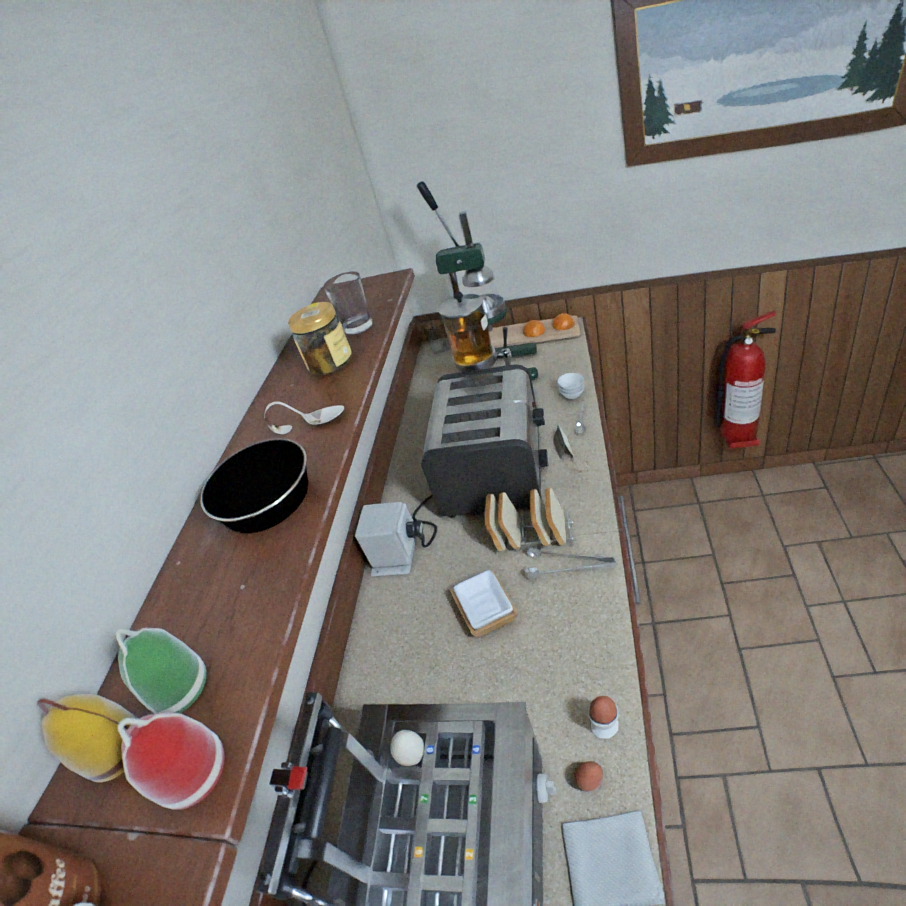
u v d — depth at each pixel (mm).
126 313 679
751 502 2292
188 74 836
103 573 597
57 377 565
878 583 1869
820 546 2050
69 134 601
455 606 1176
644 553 2238
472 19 1422
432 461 1248
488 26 1431
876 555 1953
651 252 1834
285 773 548
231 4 981
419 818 634
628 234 1801
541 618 1108
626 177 1680
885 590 1842
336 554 1218
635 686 956
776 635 1835
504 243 1860
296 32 1268
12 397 509
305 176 1261
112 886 406
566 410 1582
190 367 803
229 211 937
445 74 1523
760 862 1361
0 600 472
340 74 1536
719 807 1486
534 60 1481
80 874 395
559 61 1477
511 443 1205
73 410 583
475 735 702
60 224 582
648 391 2197
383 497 1482
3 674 465
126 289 681
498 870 600
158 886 399
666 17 1364
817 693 1651
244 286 970
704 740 1640
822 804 1423
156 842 425
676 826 1478
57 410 562
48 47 583
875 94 1431
